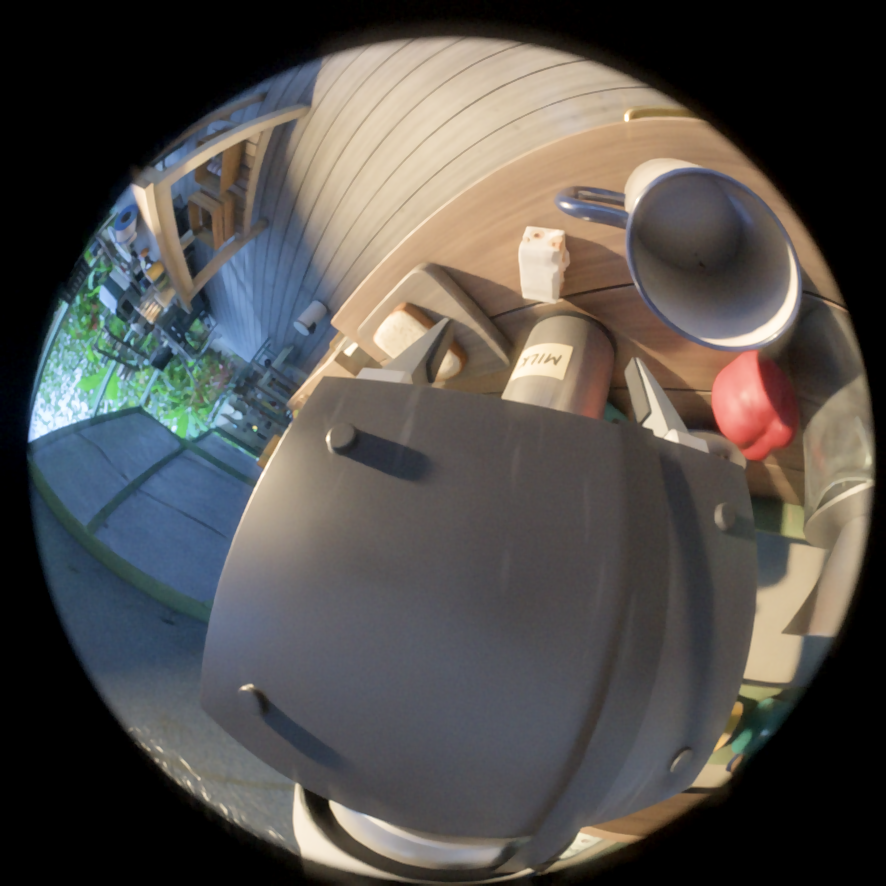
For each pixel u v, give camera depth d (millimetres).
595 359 167
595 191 69
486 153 451
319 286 1553
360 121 327
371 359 564
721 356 121
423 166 560
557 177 84
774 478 150
